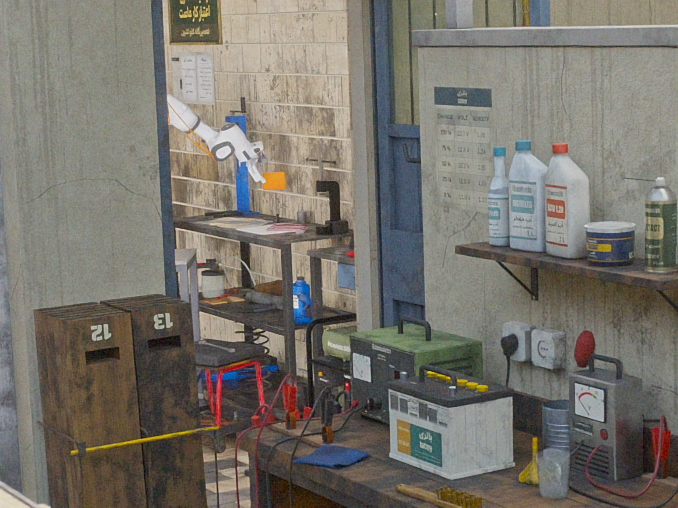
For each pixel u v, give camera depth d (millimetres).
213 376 7919
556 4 6032
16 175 5029
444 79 4095
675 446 3456
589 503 3328
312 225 7612
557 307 3808
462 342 3925
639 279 3300
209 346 7227
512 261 3653
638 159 3518
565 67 3692
